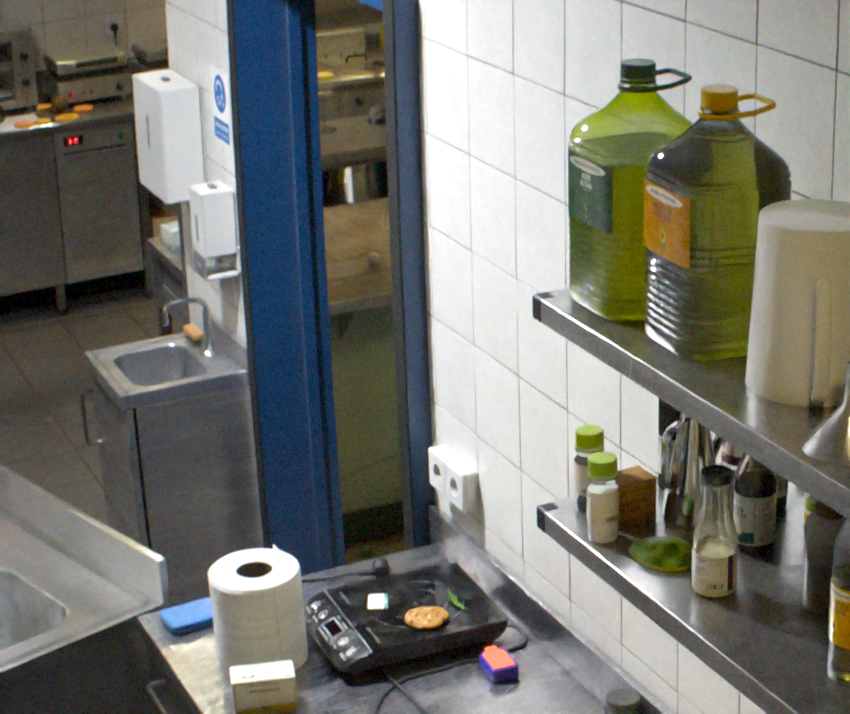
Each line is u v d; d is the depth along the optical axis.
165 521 5.204
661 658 3.432
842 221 2.247
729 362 2.418
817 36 2.627
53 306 8.207
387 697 3.640
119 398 5.006
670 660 3.403
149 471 5.123
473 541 4.039
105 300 8.281
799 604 2.518
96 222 8.009
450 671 3.737
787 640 2.429
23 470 6.599
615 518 2.661
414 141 3.872
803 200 2.324
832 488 2.101
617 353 2.465
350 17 5.462
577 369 3.477
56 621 4.000
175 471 5.167
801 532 2.715
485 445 3.909
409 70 3.806
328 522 5.284
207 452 5.201
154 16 8.474
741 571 2.602
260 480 5.158
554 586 3.765
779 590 2.553
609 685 3.595
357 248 6.047
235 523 5.329
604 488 2.656
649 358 2.425
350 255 5.981
